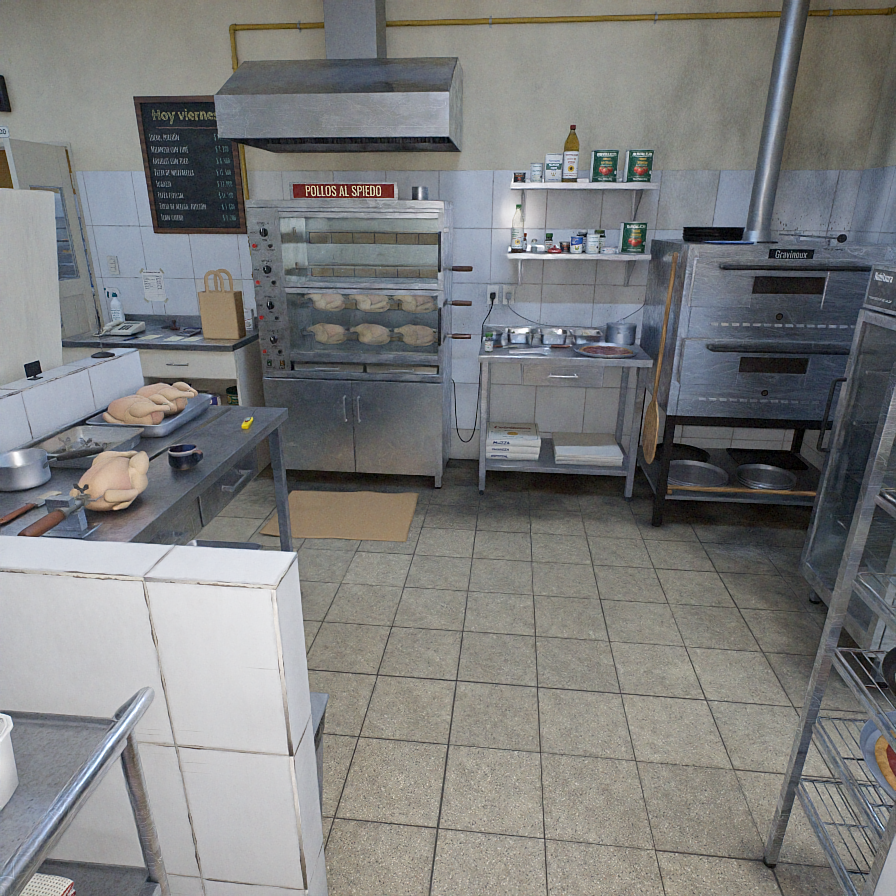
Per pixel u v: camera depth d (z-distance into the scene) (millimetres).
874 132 3460
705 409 3198
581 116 3606
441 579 2968
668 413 3226
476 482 4052
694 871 1648
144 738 1075
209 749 1069
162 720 1055
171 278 4188
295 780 1072
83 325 4208
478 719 2142
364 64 3235
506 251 3905
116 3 3649
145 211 4050
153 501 1715
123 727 830
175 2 3616
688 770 1949
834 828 1766
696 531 3435
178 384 2454
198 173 3924
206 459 2012
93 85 3819
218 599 954
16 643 1028
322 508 3667
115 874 1077
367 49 3326
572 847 1709
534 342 3916
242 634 973
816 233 3688
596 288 3927
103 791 1134
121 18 3674
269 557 1010
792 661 2431
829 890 1603
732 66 3444
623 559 3150
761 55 3413
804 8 3113
